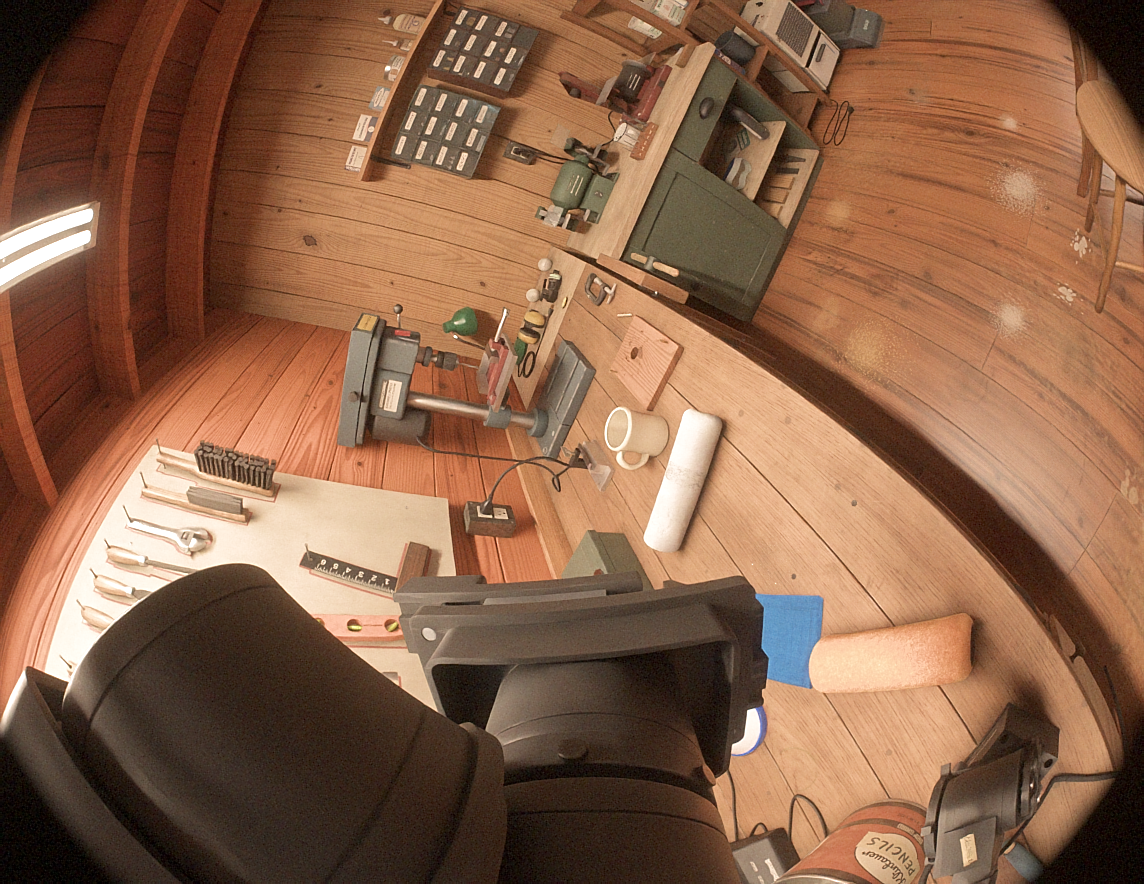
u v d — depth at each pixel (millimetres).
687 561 622
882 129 992
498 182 1441
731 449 585
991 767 83
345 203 1286
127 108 256
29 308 222
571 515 1001
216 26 403
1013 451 638
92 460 457
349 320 1562
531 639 99
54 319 331
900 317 1027
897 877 90
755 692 127
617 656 89
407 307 1622
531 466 1219
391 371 904
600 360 1004
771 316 1572
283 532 634
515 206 1521
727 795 402
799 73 1096
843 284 1247
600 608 107
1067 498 446
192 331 1002
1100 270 291
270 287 1346
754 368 566
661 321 798
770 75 1357
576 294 1213
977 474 742
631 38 1167
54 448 375
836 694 336
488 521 900
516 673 96
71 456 411
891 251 1047
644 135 1118
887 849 130
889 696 277
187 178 712
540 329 1571
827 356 1302
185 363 903
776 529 484
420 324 1683
